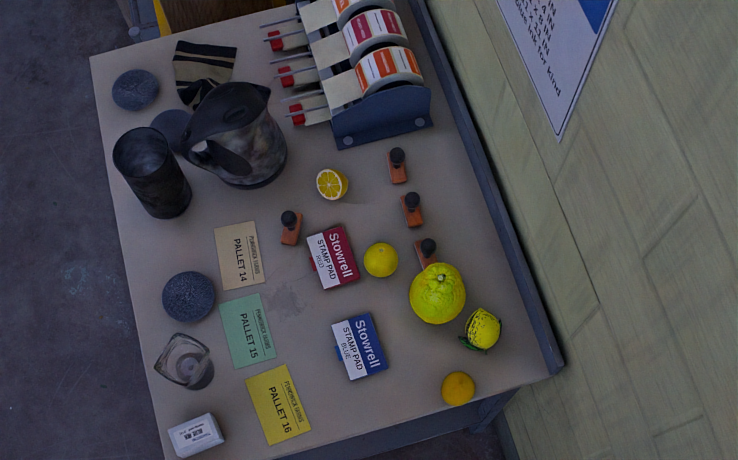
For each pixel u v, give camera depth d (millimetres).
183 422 1423
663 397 1025
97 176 2593
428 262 1516
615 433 1256
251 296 1508
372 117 1592
